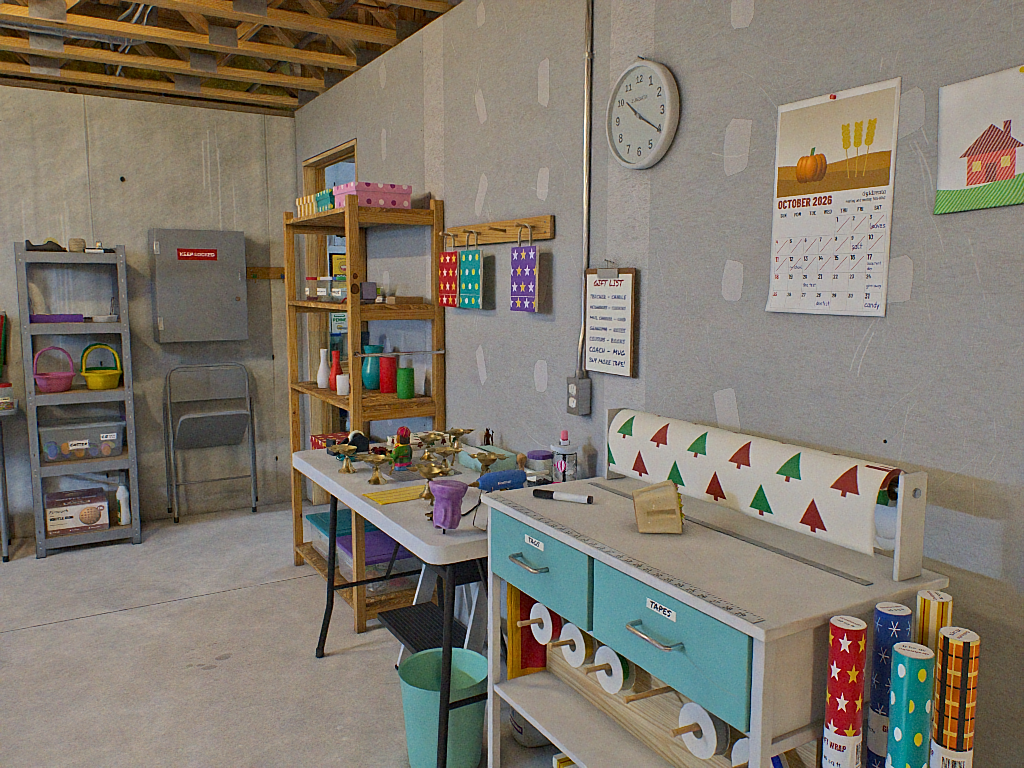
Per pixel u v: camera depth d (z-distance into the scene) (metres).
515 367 2.713
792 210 1.685
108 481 4.471
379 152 3.648
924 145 1.433
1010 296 1.323
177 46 3.821
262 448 4.876
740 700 1.153
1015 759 1.364
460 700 2.101
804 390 1.688
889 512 1.374
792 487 1.425
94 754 2.333
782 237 1.711
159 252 4.260
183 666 2.859
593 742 1.603
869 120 1.521
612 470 1.883
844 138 1.569
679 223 1.983
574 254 2.377
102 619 3.255
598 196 2.260
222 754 2.330
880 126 1.502
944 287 1.417
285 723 2.491
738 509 1.545
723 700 1.182
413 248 3.386
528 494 1.794
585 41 2.240
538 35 2.473
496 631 1.821
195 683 2.739
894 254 1.494
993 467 1.363
